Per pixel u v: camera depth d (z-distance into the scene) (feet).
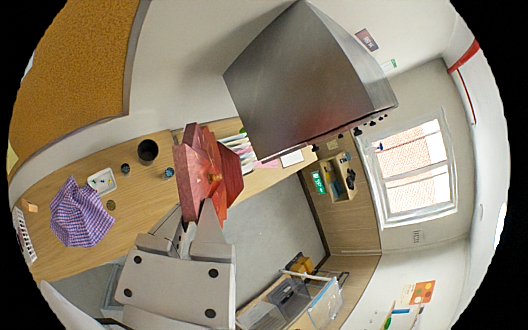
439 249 3.581
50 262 0.620
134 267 0.284
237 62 1.363
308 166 7.692
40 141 0.531
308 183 7.953
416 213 4.874
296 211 7.711
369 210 6.093
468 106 1.854
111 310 1.171
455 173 3.229
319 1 0.831
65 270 0.809
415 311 2.147
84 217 1.220
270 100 1.263
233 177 1.172
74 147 1.125
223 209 0.936
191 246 0.370
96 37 0.397
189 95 1.652
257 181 3.245
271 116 1.305
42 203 0.823
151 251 0.356
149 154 1.974
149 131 1.973
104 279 2.893
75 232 1.120
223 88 1.840
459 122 2.637
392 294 3.584
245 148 3.040
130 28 0.514
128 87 0.938
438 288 2.120
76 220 1.172
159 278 0.280
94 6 0.203
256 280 5.781
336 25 1.048
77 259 1.038
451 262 2.467
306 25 0.854
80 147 1.217
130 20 0.464
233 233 5.798
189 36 0.868
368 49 1.832
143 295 0.235
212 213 0.494
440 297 1.689
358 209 6.454
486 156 1.205
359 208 6.411
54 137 0.696
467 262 1.544
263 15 0.909
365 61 1.222
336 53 0.814
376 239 6.061
